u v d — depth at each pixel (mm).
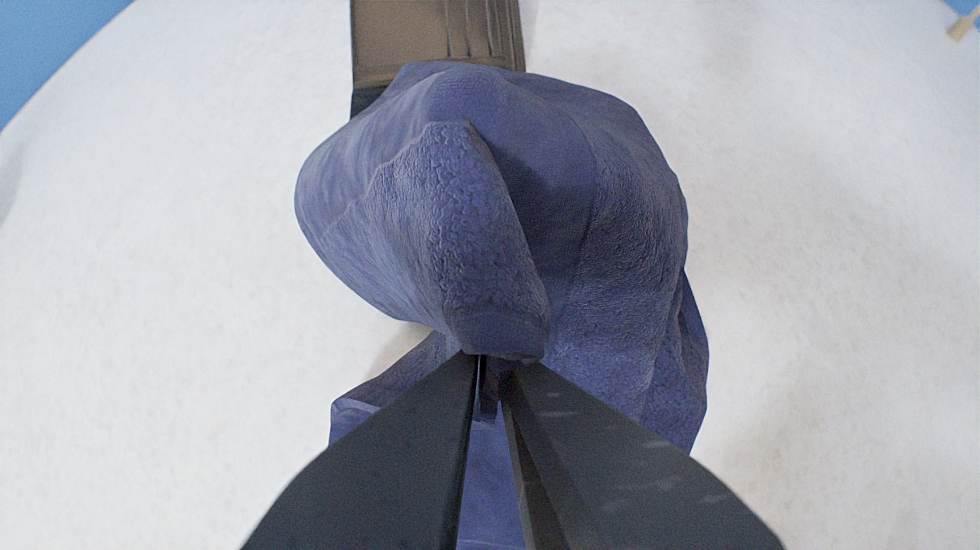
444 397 73
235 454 162
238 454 162
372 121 109
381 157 103
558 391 76
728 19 249
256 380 173
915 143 216
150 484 155
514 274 83
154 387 171
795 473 154
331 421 152
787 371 169
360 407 133
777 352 173
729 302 181
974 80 250
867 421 158
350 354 177
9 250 200
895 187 203
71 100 246
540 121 91
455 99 78
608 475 51
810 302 180
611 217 111
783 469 155
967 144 220
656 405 151
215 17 262
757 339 175
